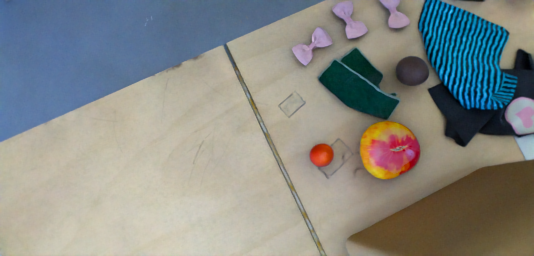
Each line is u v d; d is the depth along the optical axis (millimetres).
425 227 502
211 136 730
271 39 778
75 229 686
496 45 775
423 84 765
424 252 402
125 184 706
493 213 408
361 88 724
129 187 705
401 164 669
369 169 684
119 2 1812
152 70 1740
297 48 755
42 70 1727
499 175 589
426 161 731
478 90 723
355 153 731
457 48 772
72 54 1747
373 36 786
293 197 709
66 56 1744
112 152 719
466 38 779
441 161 731
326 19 791
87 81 1721
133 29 1783
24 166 708
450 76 744
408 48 782
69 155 715
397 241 507
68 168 710
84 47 1756
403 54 779
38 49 1749
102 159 715
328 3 800
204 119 737
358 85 726
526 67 776
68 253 677
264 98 750
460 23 787
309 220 705
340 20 792
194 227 693
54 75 1723
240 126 736
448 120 741
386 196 714
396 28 791
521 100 743
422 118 749
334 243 693
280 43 777
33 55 1741
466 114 739
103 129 728
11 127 1665
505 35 771
